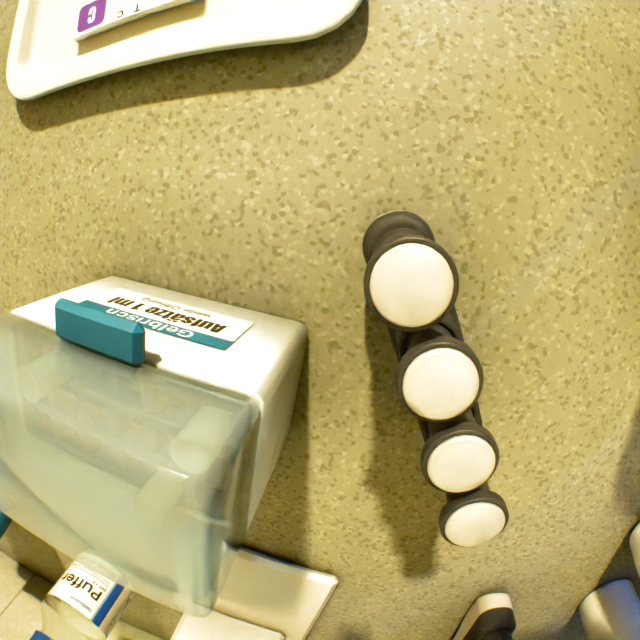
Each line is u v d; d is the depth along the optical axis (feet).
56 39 0.435
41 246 0.540
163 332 0.377
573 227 0.423
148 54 0.400
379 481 0.556
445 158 0.428
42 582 0.885
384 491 0.560
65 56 0.442
